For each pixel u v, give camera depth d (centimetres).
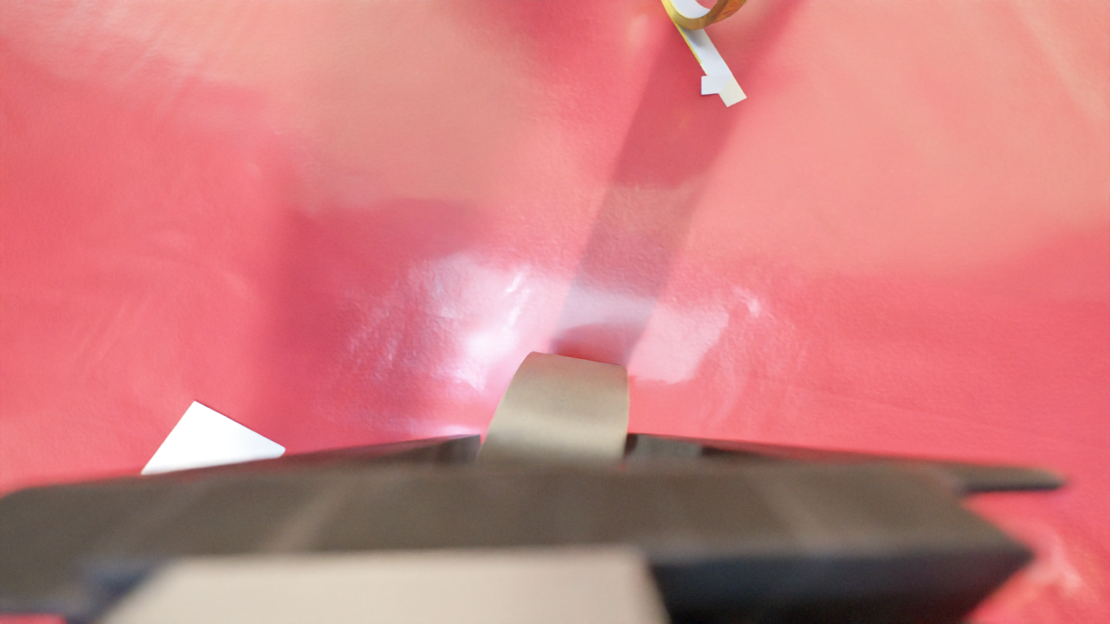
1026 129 16.9
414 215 19.5
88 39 21.3
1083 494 16.7
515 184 19.0
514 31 19.0
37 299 21.6
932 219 17.2
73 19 21.4
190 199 20.7
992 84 17.0
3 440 21.8
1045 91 16.8
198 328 20.7
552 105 18.9
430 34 19.4
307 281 20.1
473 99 19.2
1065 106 16.7
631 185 18.5
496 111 19.1
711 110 18.1
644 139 18.4
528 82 19.0
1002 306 17.0
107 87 21.2
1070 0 16.7
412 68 19.5
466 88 19.3
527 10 19.0
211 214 20.6
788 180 17.8
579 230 18.7
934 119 17.2
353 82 19.8
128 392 21.1
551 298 18.9
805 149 17.8
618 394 11.0
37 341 21.6
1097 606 16.6
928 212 17.3
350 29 19.8
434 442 6.8
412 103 19.5
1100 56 16.6
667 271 18.3
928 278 17.3
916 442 17.3
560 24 18.8
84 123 21.3
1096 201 16.6
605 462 9.2
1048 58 16.8
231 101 20.5
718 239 18.1
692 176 18.2
